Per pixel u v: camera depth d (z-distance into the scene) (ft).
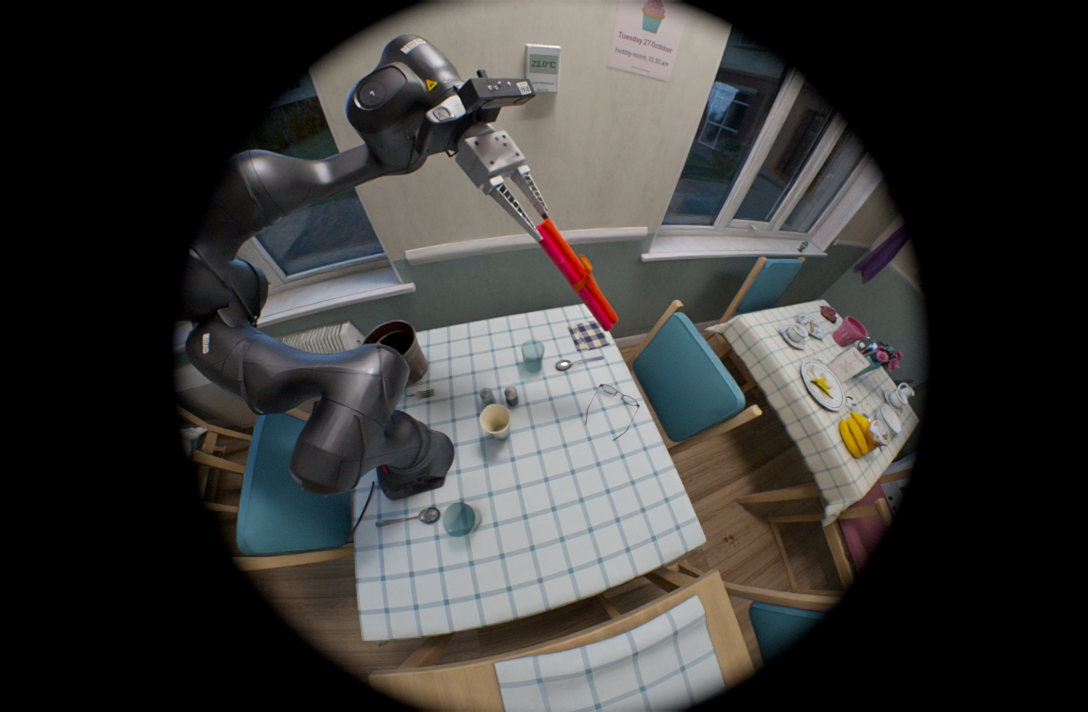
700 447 4.597
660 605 1.480
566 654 1.236
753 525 3.732
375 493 1.802
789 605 1.455
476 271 3.083
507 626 2.853
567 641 1.339
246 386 0.795
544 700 1.076
